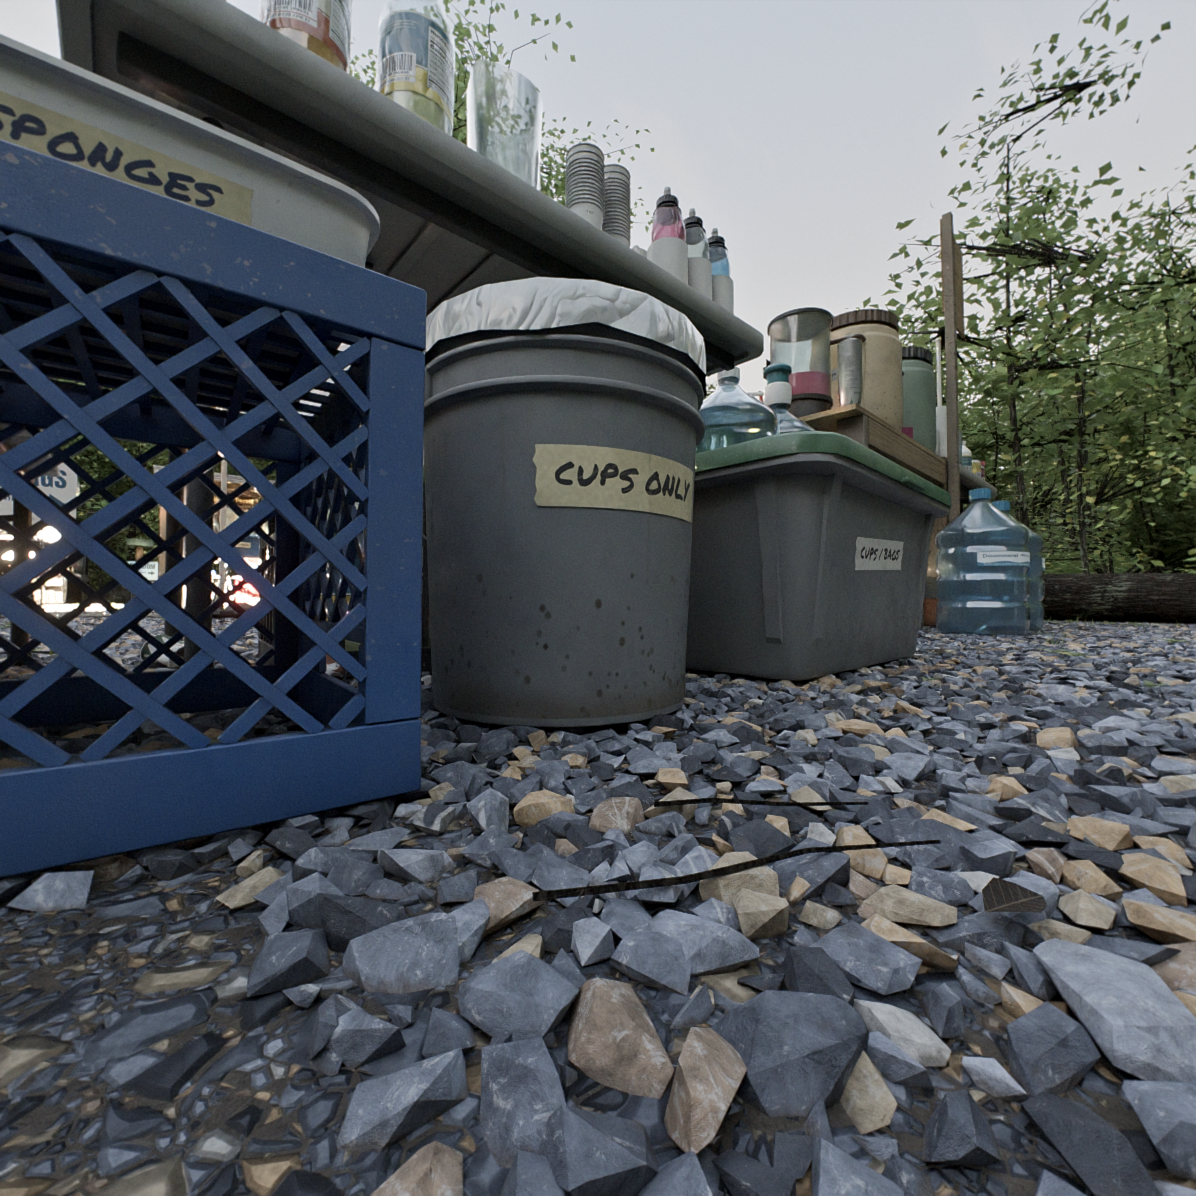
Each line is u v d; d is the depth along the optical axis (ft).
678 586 1.630
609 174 3.339
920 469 6.626
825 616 2.316
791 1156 0.342
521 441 1.416
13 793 0.625
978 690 2.096
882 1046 0.415
